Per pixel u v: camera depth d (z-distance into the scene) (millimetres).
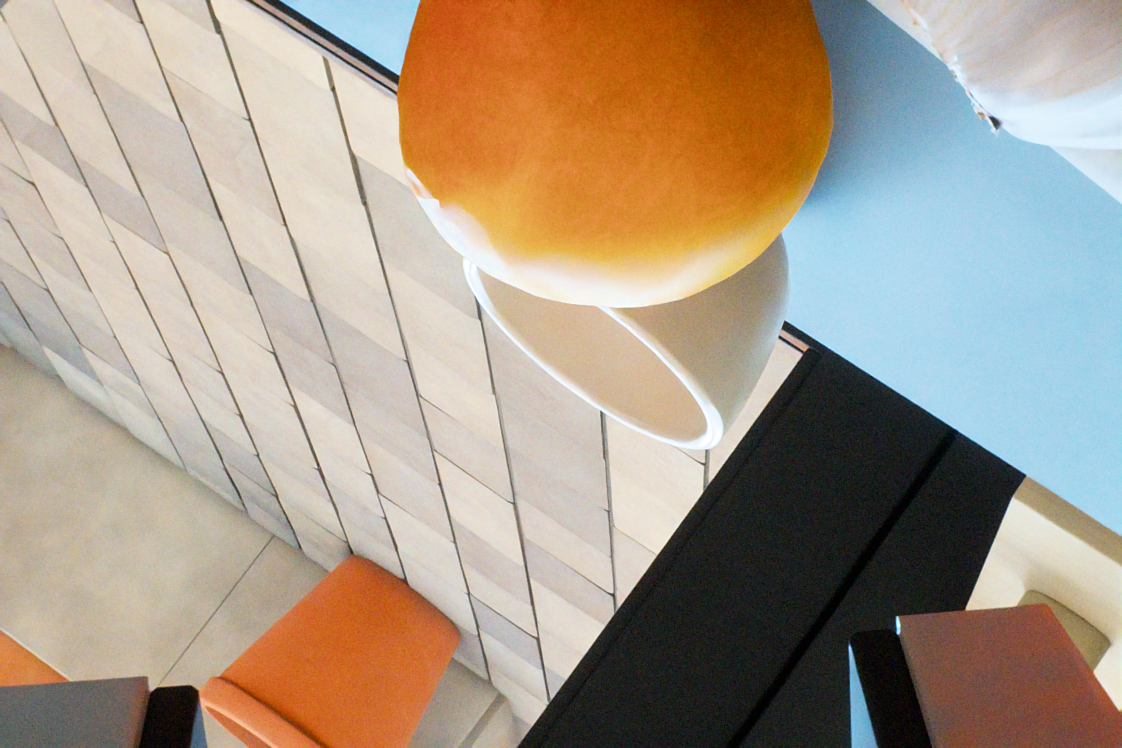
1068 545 1671
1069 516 1657
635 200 409
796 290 566
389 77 2156
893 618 1967
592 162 406
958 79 331
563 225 412
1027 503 1661
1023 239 473
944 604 1969
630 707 1967
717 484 2031
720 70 406
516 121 407
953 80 438
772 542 2006
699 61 405
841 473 2022
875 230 512
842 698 1948
